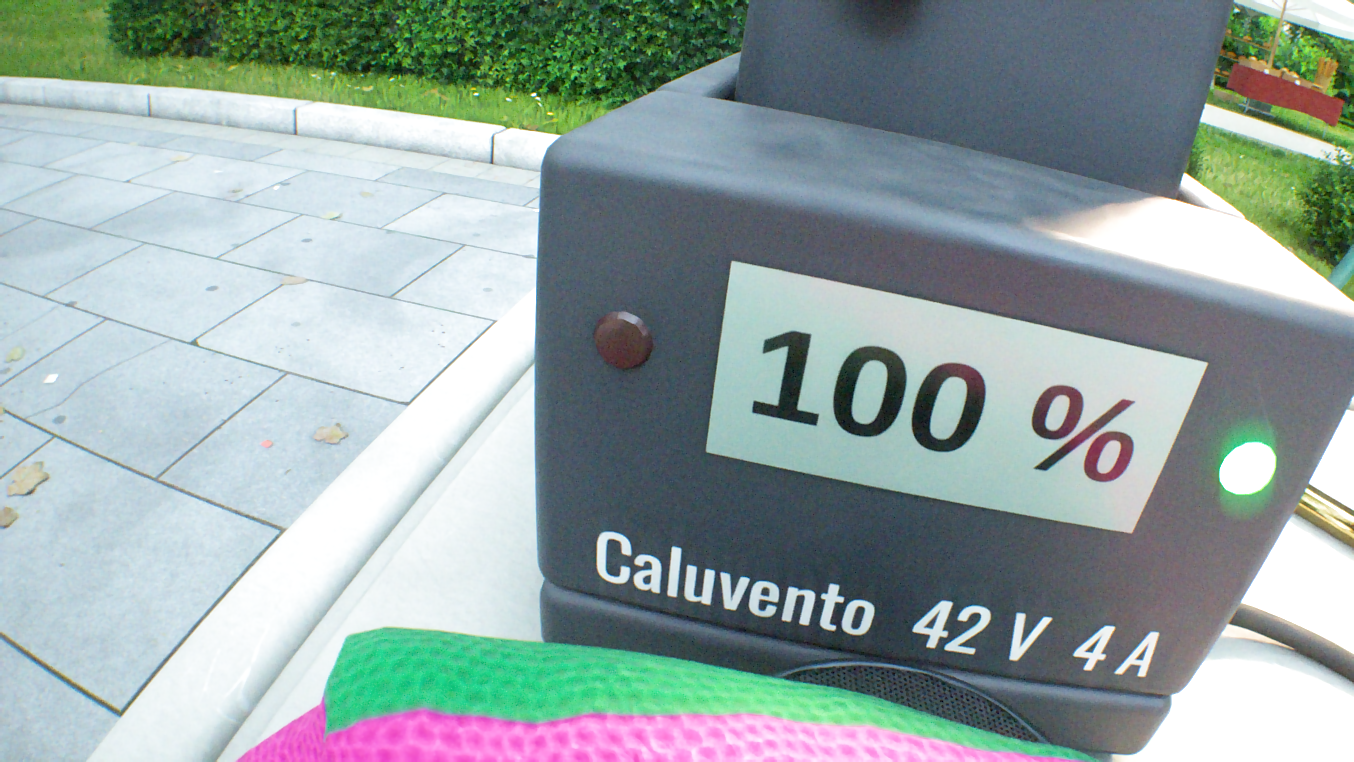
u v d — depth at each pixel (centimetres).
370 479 17.0
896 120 13.6
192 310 152.9
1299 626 16.7
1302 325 9.1
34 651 70.0
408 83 342.9
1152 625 11.5
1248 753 13.9
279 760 6.9
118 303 148.0
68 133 253.9
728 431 10.5
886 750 6.6
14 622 72.0
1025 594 11.4
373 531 15.7
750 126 11.5
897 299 9.5
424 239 211.3
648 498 11.3
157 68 302.4
